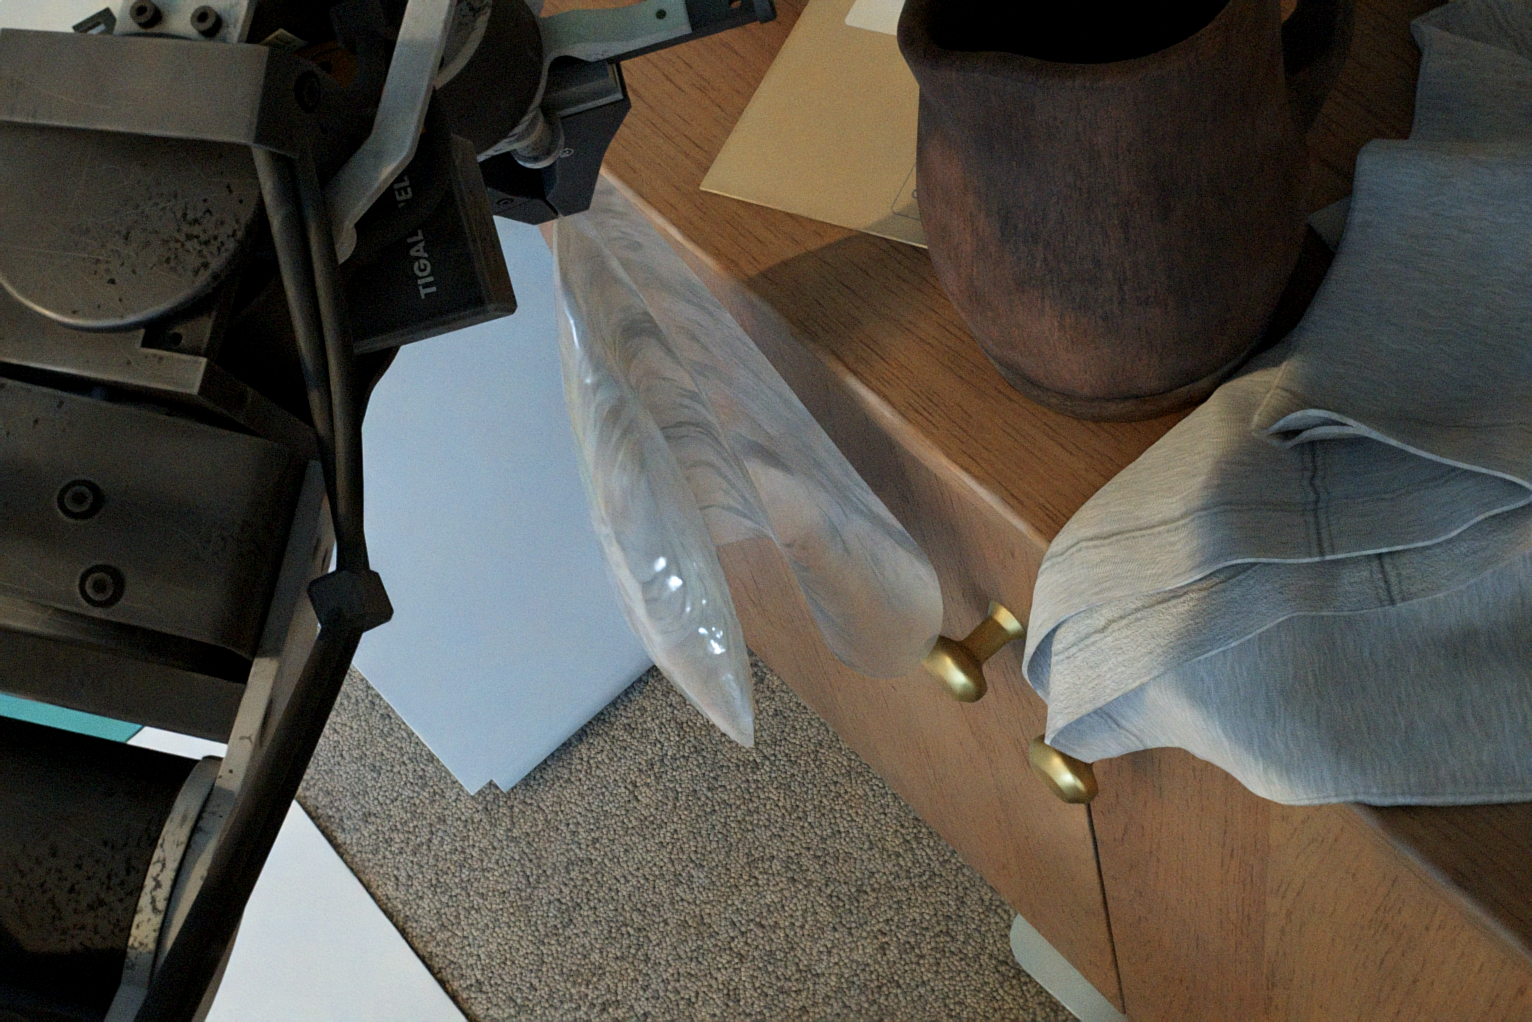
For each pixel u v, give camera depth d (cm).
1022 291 61.5
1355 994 77.1
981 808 112.9
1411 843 59.0
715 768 153.1
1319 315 67.3
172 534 37.7
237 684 39.0
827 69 79.7
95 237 38.0
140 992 36.6
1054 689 66.1
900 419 70.6
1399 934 67.5
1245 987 91.1
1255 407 66.3
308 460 42.6
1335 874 68.6
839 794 149.9
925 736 111.4
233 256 37.4
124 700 38.7
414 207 40.7
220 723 38.9
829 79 79.4
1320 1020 84.2
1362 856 64.9
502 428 125.4
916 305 73.0
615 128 56.4
